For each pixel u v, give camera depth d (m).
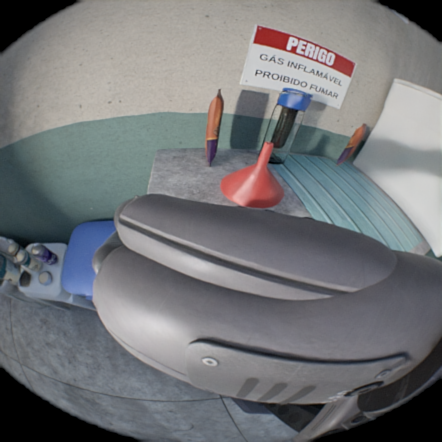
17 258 0.314
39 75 0.116
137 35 0.144
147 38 0.160
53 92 0.184
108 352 0.488
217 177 0.352
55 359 0.279
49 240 0.636
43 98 0.181
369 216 0.328
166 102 0.320
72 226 0.596
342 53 0.215
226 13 0.125
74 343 0.449
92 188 0.472
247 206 0.298
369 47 0.165
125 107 0.301
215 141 0.323
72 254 0.433
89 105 0.262
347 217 0.312
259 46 0.217
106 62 0.183
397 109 0.299
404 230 0.312
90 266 0.419
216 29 0.170
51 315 0.524
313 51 0.222
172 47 0.198
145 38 0.158
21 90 0.116
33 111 0.193
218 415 0.237
